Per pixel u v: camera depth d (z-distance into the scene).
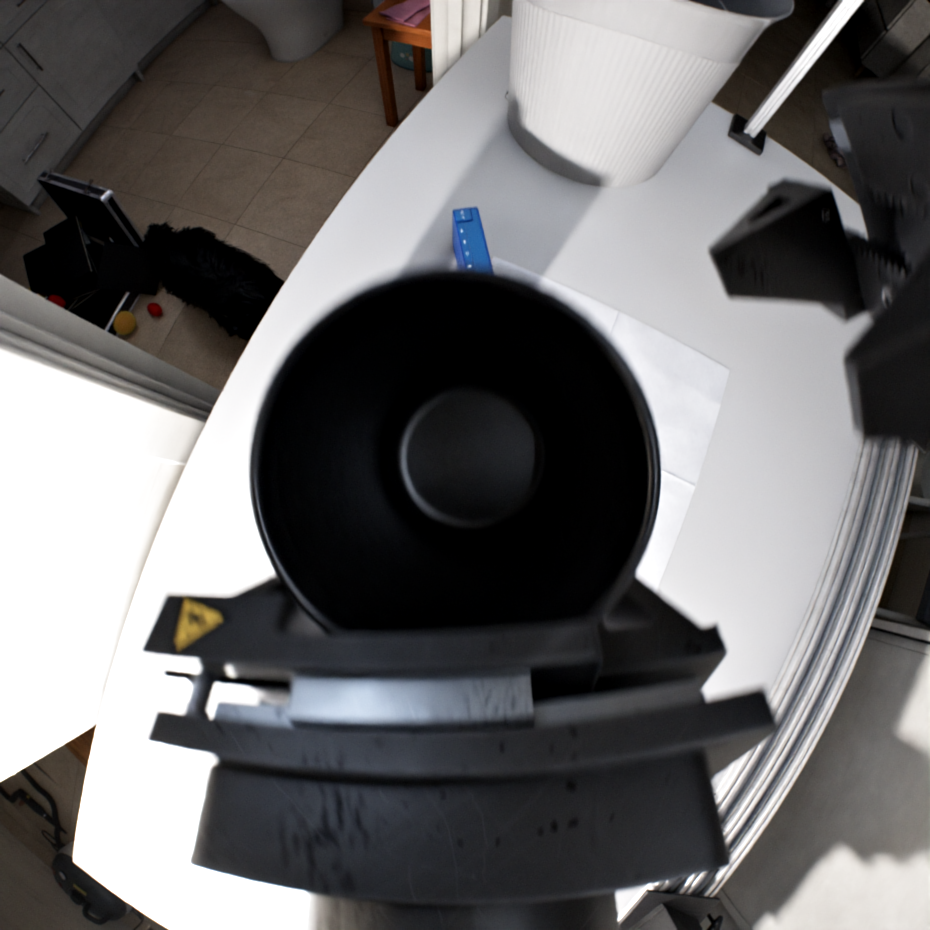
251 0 0.904
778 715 0.419
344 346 0.093
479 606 0.111
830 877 0.459
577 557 0.104
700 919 0.387
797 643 0.438
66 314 0.373
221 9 1.330
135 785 0.415
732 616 0.448
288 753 0.057
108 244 0.992
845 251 0.098
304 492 0.102
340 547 0.109
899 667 0.587
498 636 0.071
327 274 0.468
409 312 0.093
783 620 0.449
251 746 0.057
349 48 1.300
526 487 0.168
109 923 0.901
